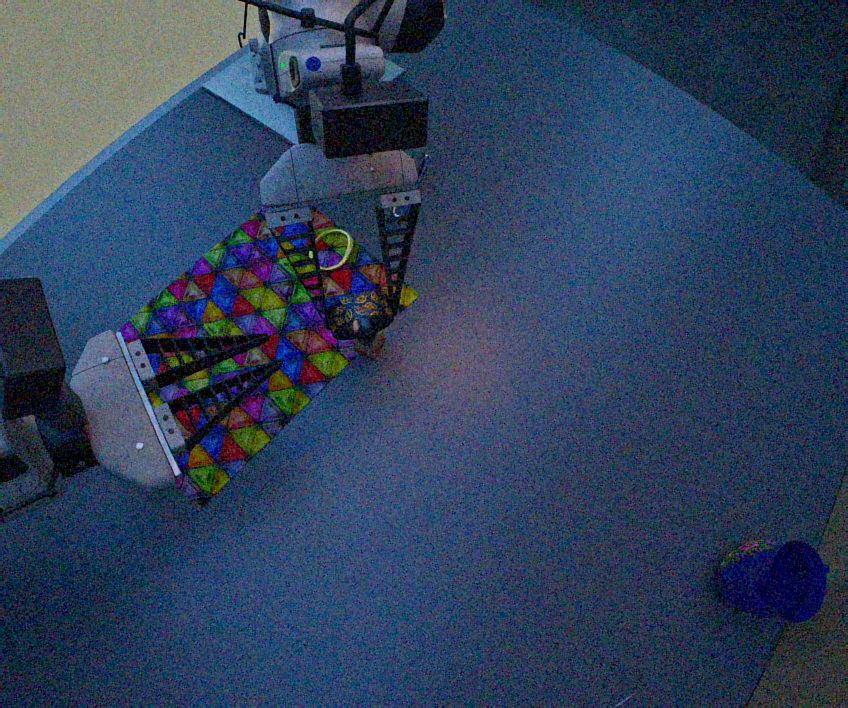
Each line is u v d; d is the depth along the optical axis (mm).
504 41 915
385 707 506
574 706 513
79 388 349
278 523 574
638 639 544
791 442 645
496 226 744
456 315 686
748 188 819
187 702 491
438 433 626
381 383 645
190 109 805
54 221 710
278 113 792
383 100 271
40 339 229
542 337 682
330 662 521
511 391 651
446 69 870
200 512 572
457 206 753
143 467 340
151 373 378
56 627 506
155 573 542
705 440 640
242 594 542
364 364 653
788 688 473
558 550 580
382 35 436
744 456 634
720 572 545
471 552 575
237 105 796
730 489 616
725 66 2072
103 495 570
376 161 418
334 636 532
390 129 283
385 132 283
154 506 570
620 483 614
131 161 758
